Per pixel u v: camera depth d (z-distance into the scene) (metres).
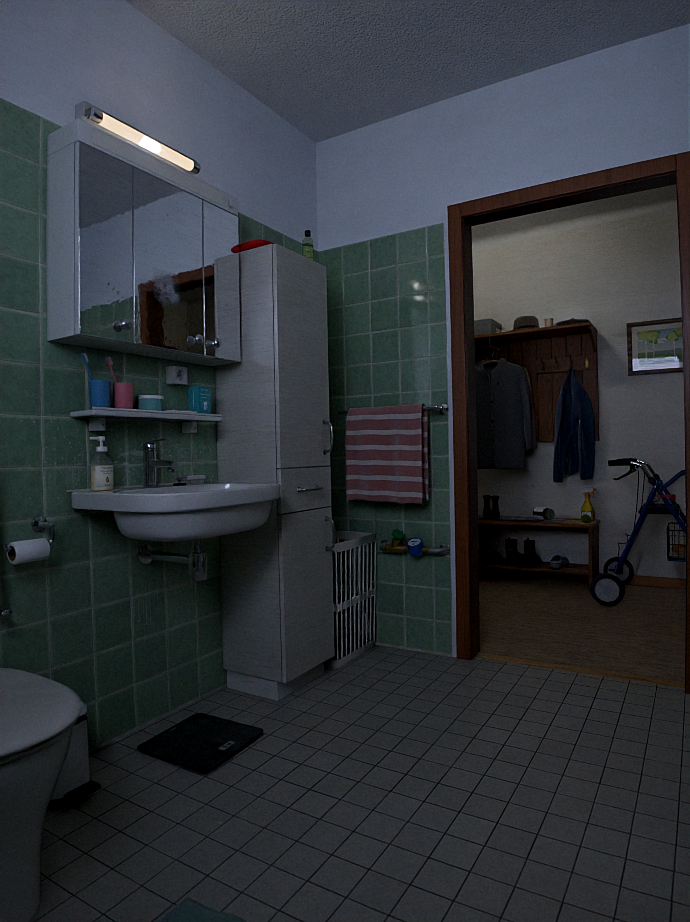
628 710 2.061
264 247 2.215
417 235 2.726
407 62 2.375
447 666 2.565
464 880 1.250
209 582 2.318
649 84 2.202
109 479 1.840
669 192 3.632
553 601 3.610
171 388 2.163
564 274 4.161
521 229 4.271
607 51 2.277
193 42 2.217
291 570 2.247
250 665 2.295
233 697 2.278
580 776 1.649
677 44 2.144
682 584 3.798
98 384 1.796
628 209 3.897
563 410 4.082
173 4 2.011
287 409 2.238
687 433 2.161
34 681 1.271
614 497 4.022
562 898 1.182
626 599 3.595
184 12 2.053
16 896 1.099
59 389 1.775
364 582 2.914
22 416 1.674
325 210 2.997
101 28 1.900
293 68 2.400
